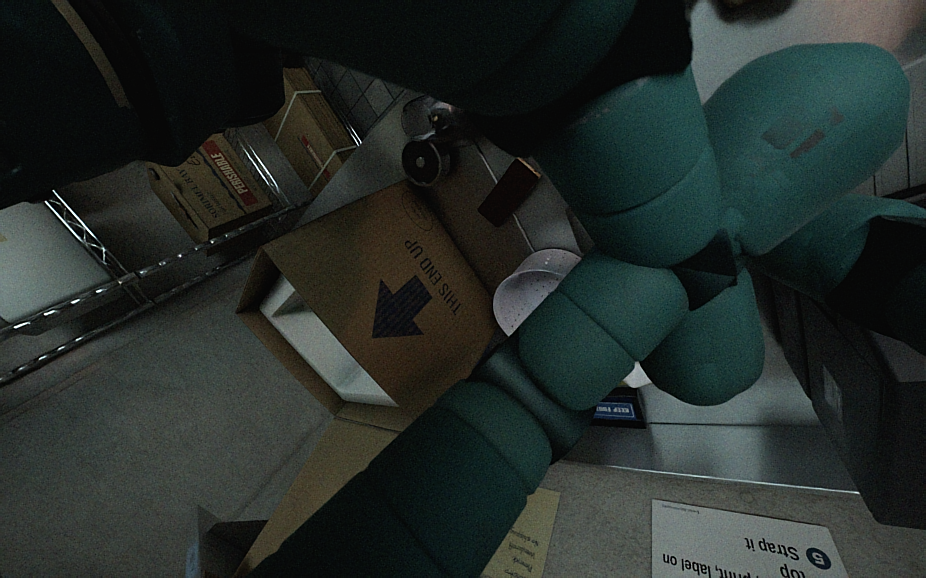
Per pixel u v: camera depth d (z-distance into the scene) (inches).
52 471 24.78
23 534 22.07
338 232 12.15
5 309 18.81
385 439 14.96
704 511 13.92
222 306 42.84
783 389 13.39
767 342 12.52
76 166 2.15
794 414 13.85
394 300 13.47
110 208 33.69
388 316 12.97
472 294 18.11
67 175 2.11
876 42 6.19
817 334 7.51
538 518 18.58
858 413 6.20
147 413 32.47
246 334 44.79
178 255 27.76
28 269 20.24
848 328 5.64
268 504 35.92
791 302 8.95
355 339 11.41
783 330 10.95
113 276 23.17
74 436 26.78
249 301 17.45
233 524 21.64
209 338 40.38
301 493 16.05
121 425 30.19
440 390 13.99
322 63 51.83
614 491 17.67
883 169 5.96
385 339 12.51
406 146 14.15
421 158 14.11
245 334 44.67
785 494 12.55
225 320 42.75
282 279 13.70
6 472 22.33
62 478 25.20
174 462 33.25
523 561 16.55
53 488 24.50
